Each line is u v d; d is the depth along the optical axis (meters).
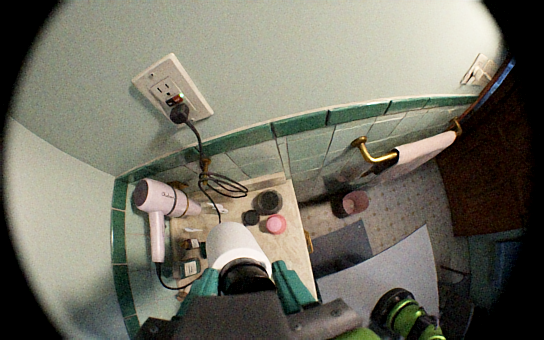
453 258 0.708
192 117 0.210
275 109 0.242
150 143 0.240
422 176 1.161
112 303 0.149
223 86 0.181
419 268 0.335
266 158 0.381
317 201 1.322
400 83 0.202
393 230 1.067
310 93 0.219
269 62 0.161
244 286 0.098
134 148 0.237
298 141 0.334
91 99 0.110
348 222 1.198
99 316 0.094
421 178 1.157
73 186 0.166
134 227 0.327
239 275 0.104
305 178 0.605
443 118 0.323
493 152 0.360
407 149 0.327
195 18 0.093
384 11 0.089
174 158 0.287
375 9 0.090
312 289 0.413
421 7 0.063
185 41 0.112
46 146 0.095
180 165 0.318
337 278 0.412
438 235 0.889
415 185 1.153
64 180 0.143
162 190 0.303
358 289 0.377
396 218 1.099
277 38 0.133
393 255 0.392
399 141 0.445
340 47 0.146
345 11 0.100
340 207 1.134
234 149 0.315
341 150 0.421
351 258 1.063
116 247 0.239
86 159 0.202
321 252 1.139
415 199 1.106
